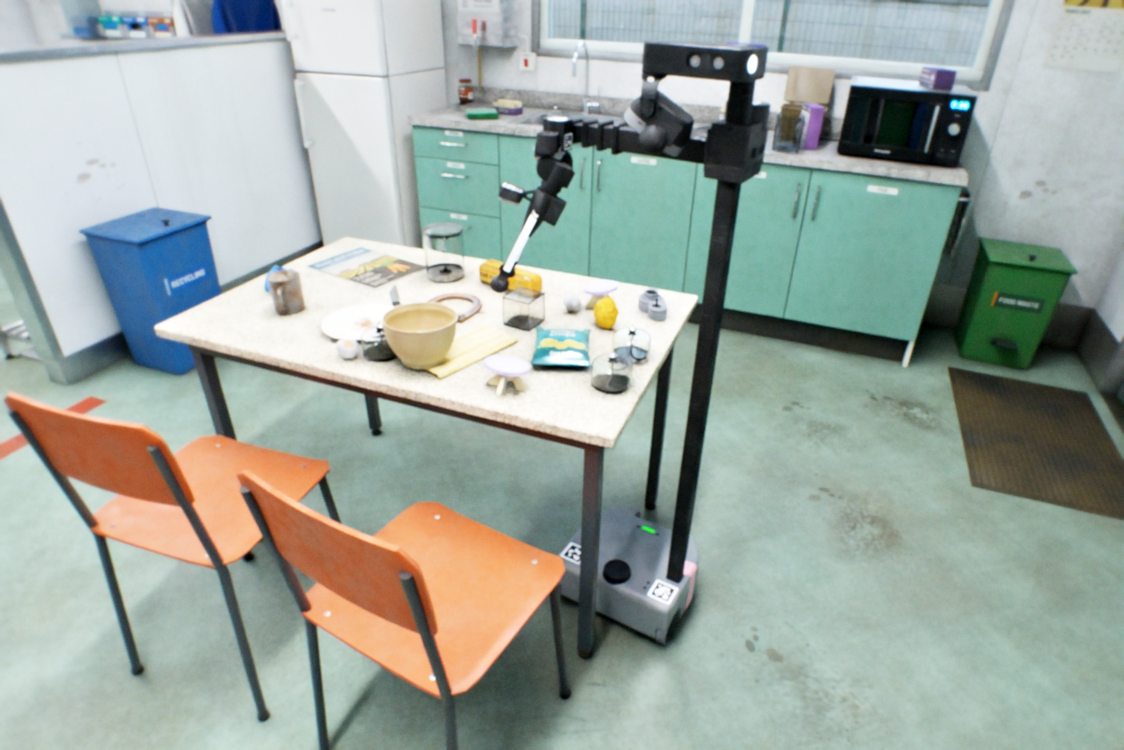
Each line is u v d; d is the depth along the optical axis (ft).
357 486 7.405
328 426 8.380
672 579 5.677
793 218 9.729
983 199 10.397
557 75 11.820
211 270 9.381
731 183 3.960
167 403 8.697
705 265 10.543
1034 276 9.597
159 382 9.142
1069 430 8.830
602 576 5.706
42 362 9.507
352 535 3.014
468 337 5.235
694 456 4.987
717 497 7.459
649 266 10.885
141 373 9.334
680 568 5.582
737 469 7.909
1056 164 9.828
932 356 10.601
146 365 9.463
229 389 9.049
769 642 5.794
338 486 7.393
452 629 4.033
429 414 8.694
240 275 11.466
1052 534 7.079
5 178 7.754
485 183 11.205
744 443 8.371
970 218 10.591
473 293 6.045
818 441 8.459
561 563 4.535
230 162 10.770
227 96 10.440
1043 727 5.142
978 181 10.304
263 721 4.979
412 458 7.880
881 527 7.109
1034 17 9.102
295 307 5.531
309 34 10.853
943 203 8.934
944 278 11.159
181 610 5.843
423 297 5.935
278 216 12.003
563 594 6.009
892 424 8.852
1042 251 10.030
